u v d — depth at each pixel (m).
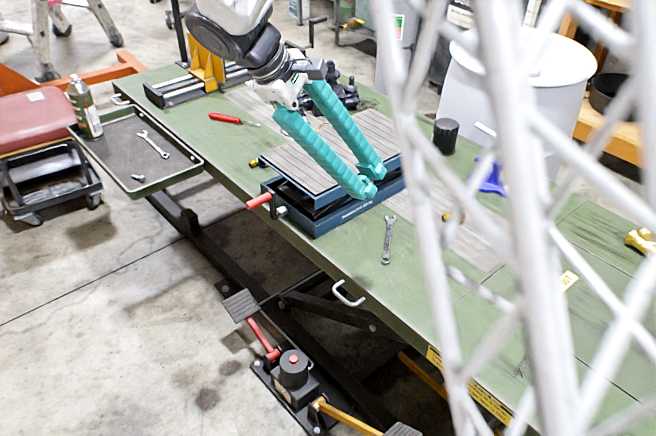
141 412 1.522
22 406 1.527
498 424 1.461
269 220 1.393
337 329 1.765
